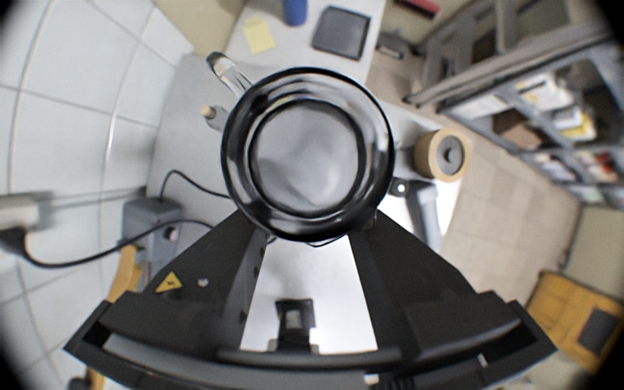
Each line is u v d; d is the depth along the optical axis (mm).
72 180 193
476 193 1246
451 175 290
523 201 1247
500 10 440
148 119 324
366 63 477
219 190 353
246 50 476
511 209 1255
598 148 496
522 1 436
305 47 475
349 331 381
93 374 159
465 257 1297
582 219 1178
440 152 284
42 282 148
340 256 363
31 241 118
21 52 78
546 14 407
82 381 135
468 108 980
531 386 1000
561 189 1230
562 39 265
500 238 1281
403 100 1166
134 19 201
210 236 80
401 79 1177
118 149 272
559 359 883
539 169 1129
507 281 1324
